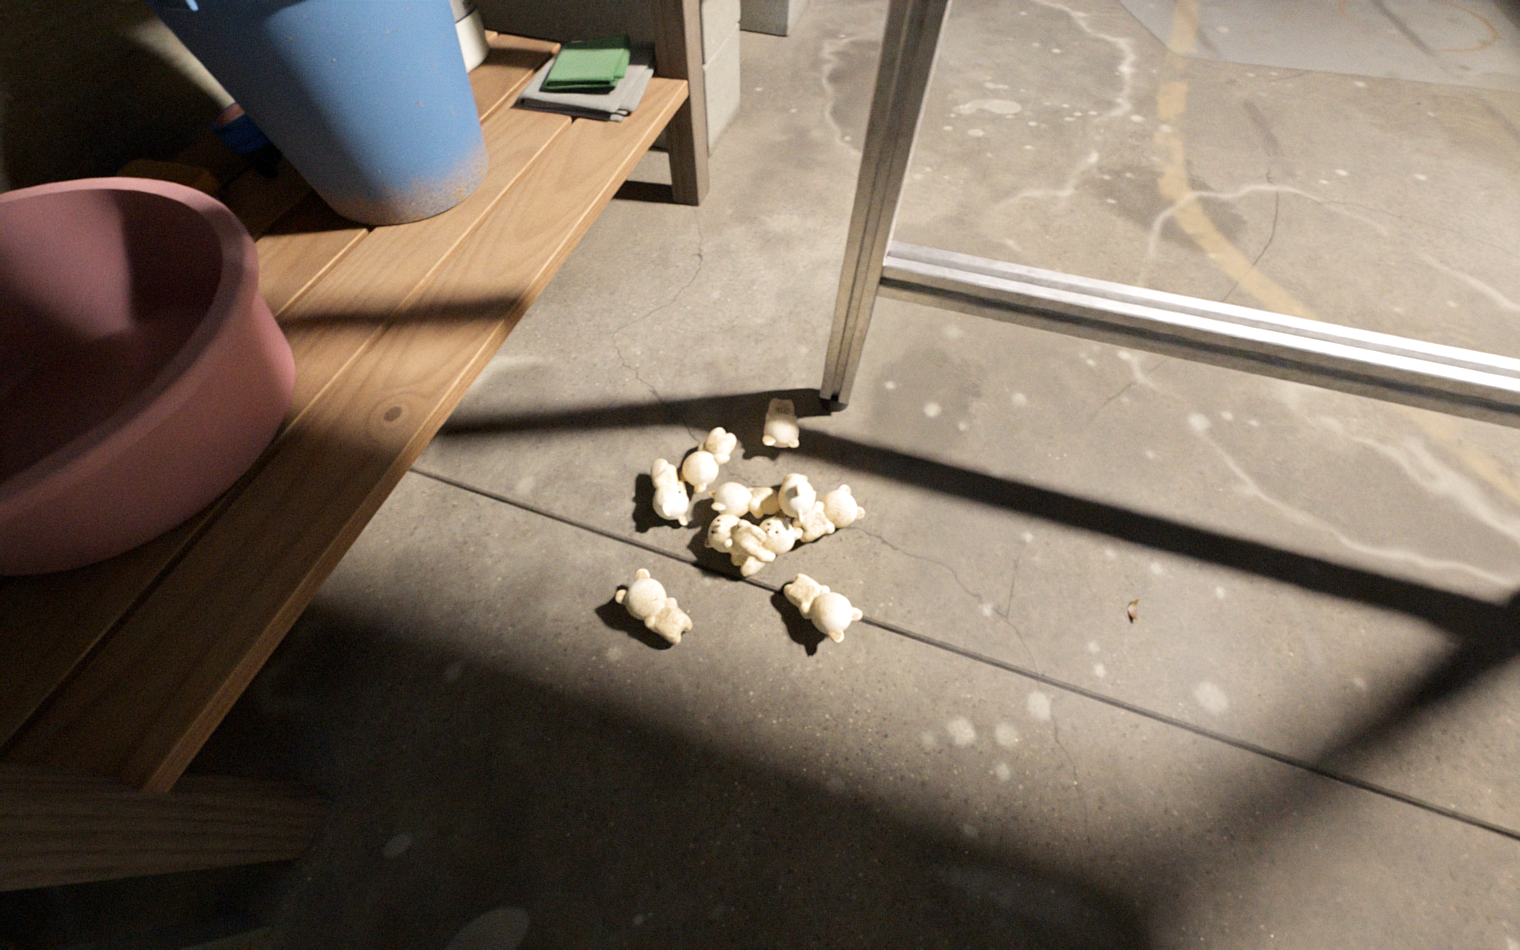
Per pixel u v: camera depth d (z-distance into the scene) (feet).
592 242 2.765
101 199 1.476
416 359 1.626
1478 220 2.747
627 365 2.366
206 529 1.385
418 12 1.541
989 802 1.556
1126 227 2.761
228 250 1.326
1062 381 2.287
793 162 3.072
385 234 1.909
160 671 1.196
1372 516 1.967
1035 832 1.519
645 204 2.909
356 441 1.485
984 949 1.399
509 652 1.780
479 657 1.773
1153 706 1.672
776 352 2.390
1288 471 2.062
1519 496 1.997
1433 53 3.553
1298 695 1.681
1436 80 3.392
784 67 3.591
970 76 3.501
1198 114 3.249
